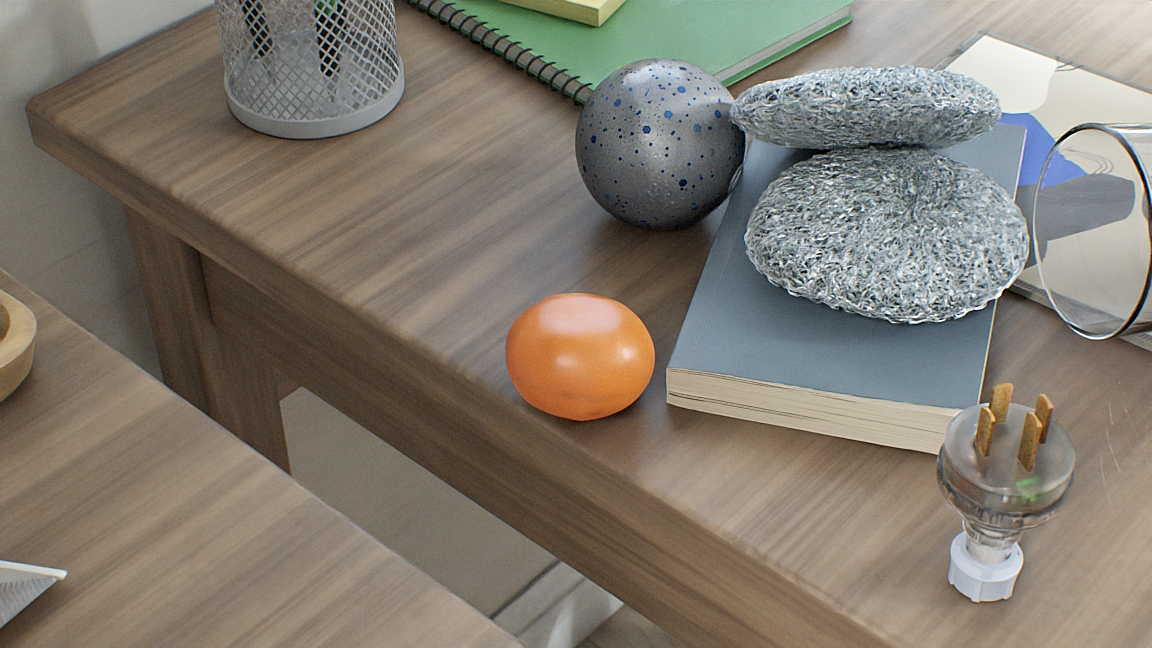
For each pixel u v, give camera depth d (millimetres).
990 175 687
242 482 525
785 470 597
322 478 1122
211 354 845
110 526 511
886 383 598
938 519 578
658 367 639
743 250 657
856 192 635
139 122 769
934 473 595
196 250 806
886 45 815
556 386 591
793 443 607
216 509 516
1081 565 562
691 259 689
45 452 535
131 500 519
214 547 504
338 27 728
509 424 630
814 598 556
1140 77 791
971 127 645
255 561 500
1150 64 800
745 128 660
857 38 820
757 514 581
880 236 658
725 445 607
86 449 536
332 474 1129
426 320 661
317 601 488
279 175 737
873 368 604
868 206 632
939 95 619
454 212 715
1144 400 623
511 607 1382
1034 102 768
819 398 599
